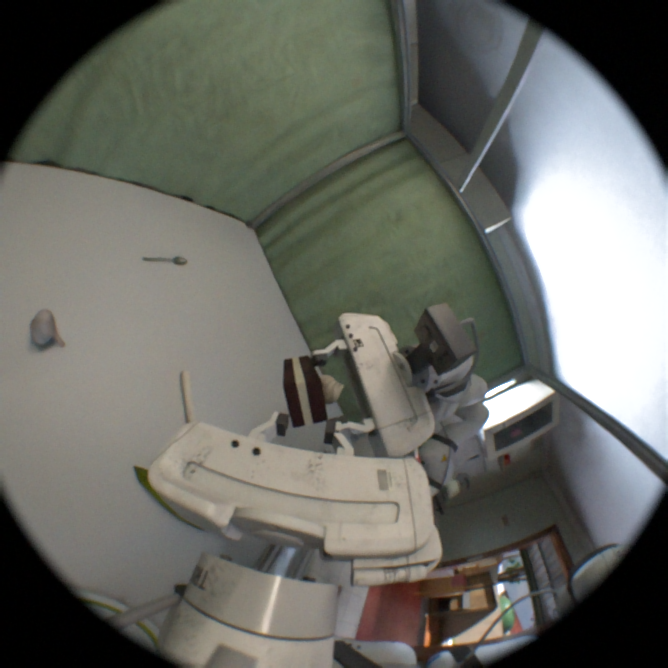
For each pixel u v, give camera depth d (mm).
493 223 841
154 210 377
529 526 682
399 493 96
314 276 865
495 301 639
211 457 103
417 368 226
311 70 244
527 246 879
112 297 242
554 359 940
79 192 146
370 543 65
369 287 807
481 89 350
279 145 515
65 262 141
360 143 624
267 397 554
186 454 98
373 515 84
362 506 90
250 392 506
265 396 549
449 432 483
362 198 741
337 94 351
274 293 848
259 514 68
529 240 830
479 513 1223
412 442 182
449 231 660
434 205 654
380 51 193
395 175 674
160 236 389
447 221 648
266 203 799
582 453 544
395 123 537
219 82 192
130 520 111
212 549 185
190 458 96
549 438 1046
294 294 910
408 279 741
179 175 402
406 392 225
